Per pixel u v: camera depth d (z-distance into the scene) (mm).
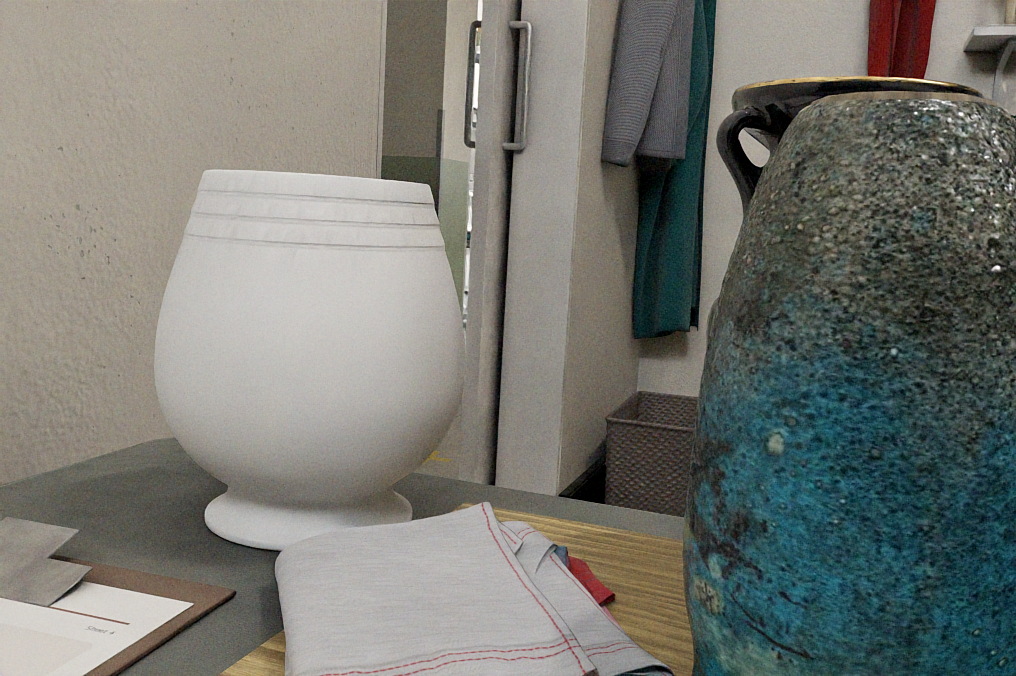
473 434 2053
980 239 276
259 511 501
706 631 326
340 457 466
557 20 1969
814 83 390
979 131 284
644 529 555
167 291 489
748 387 304
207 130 856
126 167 766
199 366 457
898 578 278
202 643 384
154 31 780
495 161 1993
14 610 396
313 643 341
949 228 276
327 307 450
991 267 276
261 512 501
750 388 304
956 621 278
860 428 279
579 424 2226
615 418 2189
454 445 3023
